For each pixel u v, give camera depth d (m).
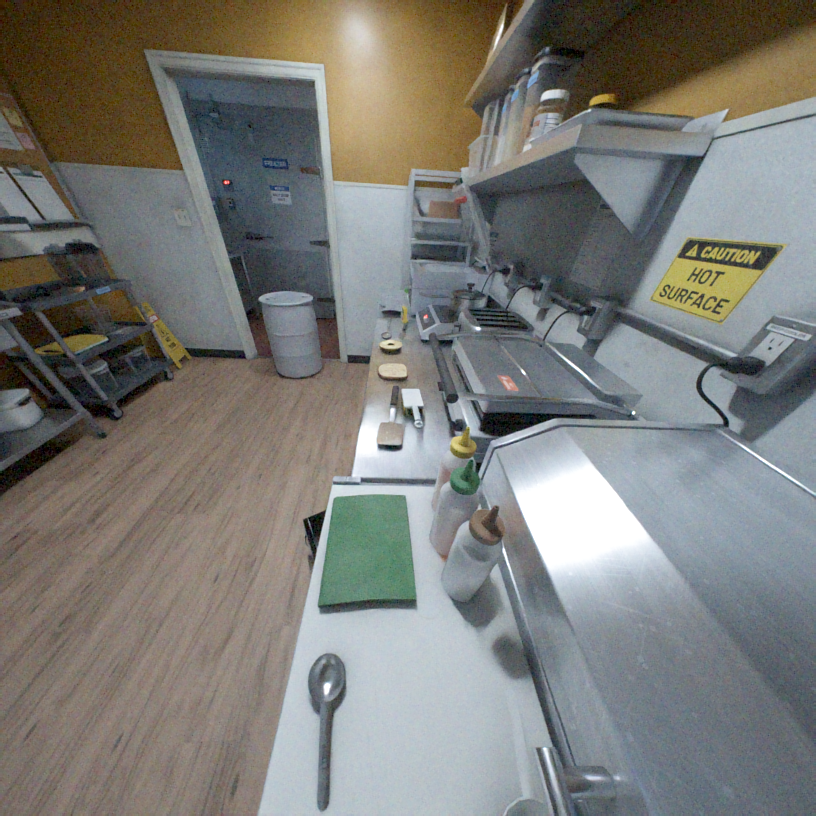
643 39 0.735
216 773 0.804
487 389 0.588
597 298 0.805
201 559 1.285
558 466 0.416
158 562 1.264
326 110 1.822
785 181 0.460
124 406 2.196
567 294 1.017
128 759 0.816
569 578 0.313
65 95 1.779
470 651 0.356
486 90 1.306
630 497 0.348
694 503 0.345
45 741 0.835
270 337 2.457
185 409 2.205
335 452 1.900
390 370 1.009
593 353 0.878
